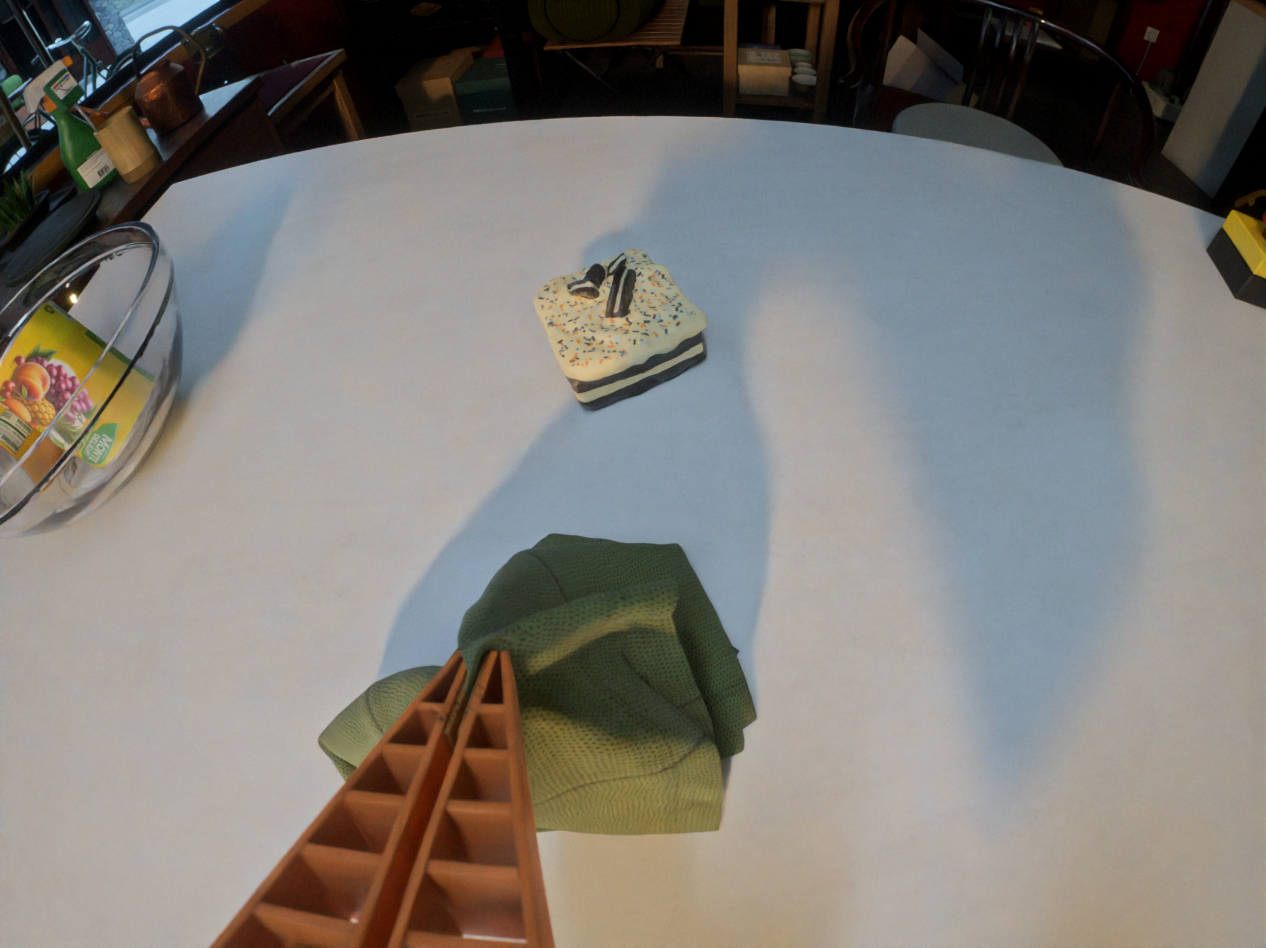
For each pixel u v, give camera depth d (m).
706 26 2.313
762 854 0.216
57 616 0.288
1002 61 2.416
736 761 0.236
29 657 0.274
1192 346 0.328
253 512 0.314
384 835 0.090
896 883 0.204
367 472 0.320
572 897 0.213
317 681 0.263
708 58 2.362
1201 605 0.241
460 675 0.119
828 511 0.289
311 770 0.242
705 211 0.410
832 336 0.343
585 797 0.170
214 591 0.291
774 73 1.486
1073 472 0.288
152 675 0.267
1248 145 1.279
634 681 0.175
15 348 0.230
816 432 0.311
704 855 0.218
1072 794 0.210
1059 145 1.274
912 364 0.330
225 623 0.281
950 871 0.203
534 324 0.364
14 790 0.229
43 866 0.207
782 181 0.426
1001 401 0.313
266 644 0.274
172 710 0.257
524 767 0.106
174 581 0.295
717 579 0.276
